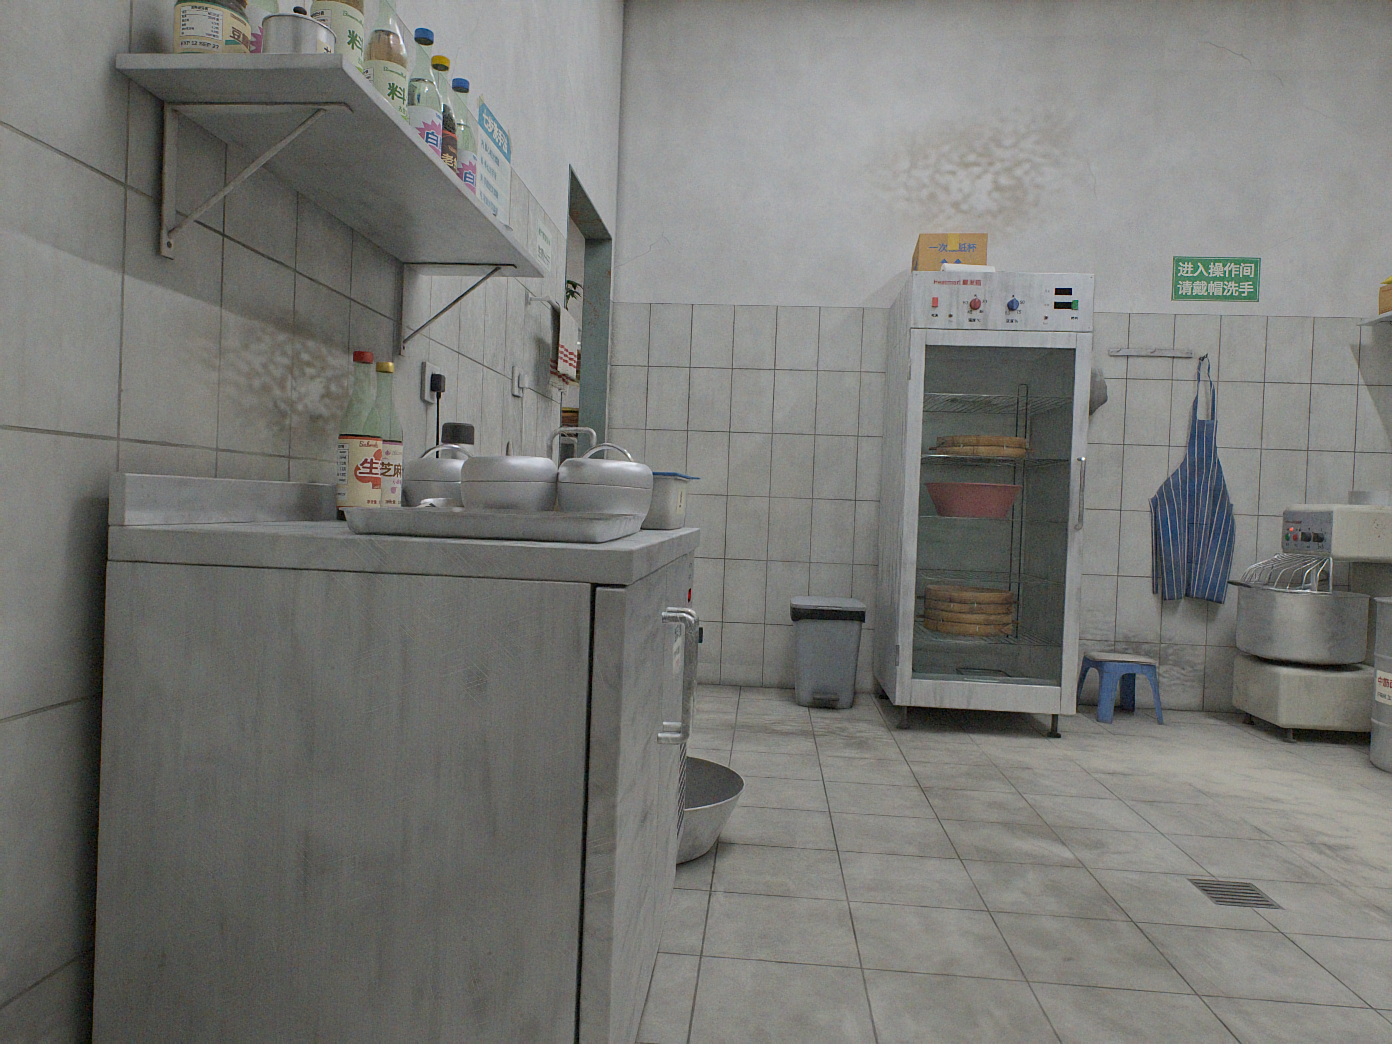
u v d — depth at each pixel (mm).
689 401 4444
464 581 1024
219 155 1292
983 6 4311
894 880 2164
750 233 4411
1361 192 4182
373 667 1033
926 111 4337
